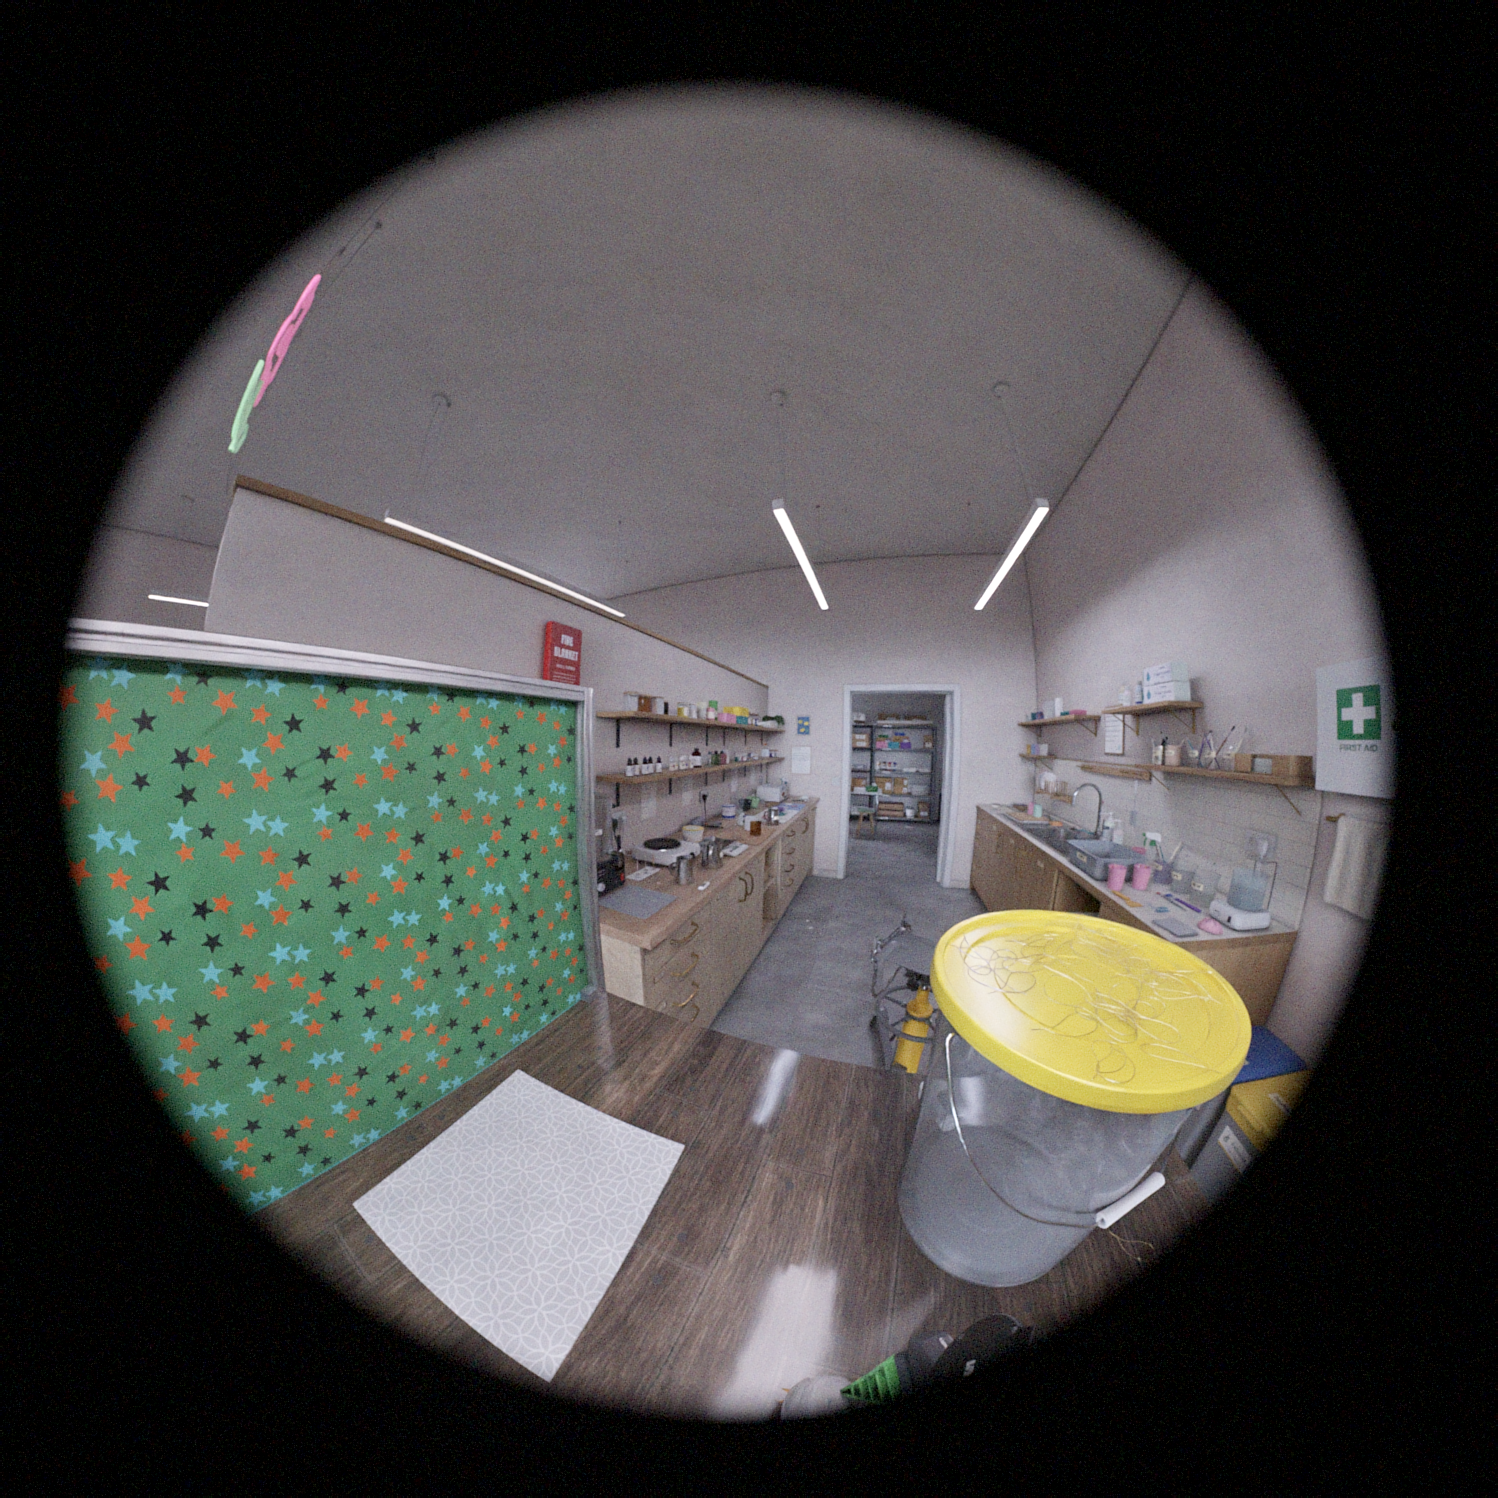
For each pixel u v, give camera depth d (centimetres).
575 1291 17.4
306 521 56.1
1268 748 67.0
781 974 218.7
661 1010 116.7
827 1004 186.2
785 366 147.7
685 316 117.9
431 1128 33.8
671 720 196.8
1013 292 78.8
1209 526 81.8
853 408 173.2
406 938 41.0
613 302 106.9
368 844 37.5
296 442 126.8
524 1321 12.8
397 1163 26.2
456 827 50.4
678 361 145.3
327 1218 14.6
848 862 445.9
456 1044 44.9
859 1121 43.2
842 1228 26.3
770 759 358.9
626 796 192.3
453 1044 44.4
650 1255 23.2
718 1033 66.3
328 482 174.0
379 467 179.6
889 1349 11.2
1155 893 99.6
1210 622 93.2
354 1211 17.2
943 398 152.0
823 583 392.4
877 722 680.0
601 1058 56.9
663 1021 69.3
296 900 28.0
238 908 21.7
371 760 38.3
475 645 110.5
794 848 291.0
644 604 486.0
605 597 504.0
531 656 133.3
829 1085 51.6
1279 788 55.9
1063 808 247.7
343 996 31.0
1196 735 107.7
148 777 14.3
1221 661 89.6
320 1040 26.6
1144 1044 15.6
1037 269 64.3
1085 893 151.0
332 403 113.7
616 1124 42.5
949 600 340.3
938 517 276.0
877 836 569.3
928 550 336.7
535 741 65.5
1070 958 29.7
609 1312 15.9
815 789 401.5
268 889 25.2
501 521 286.8
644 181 54.4
